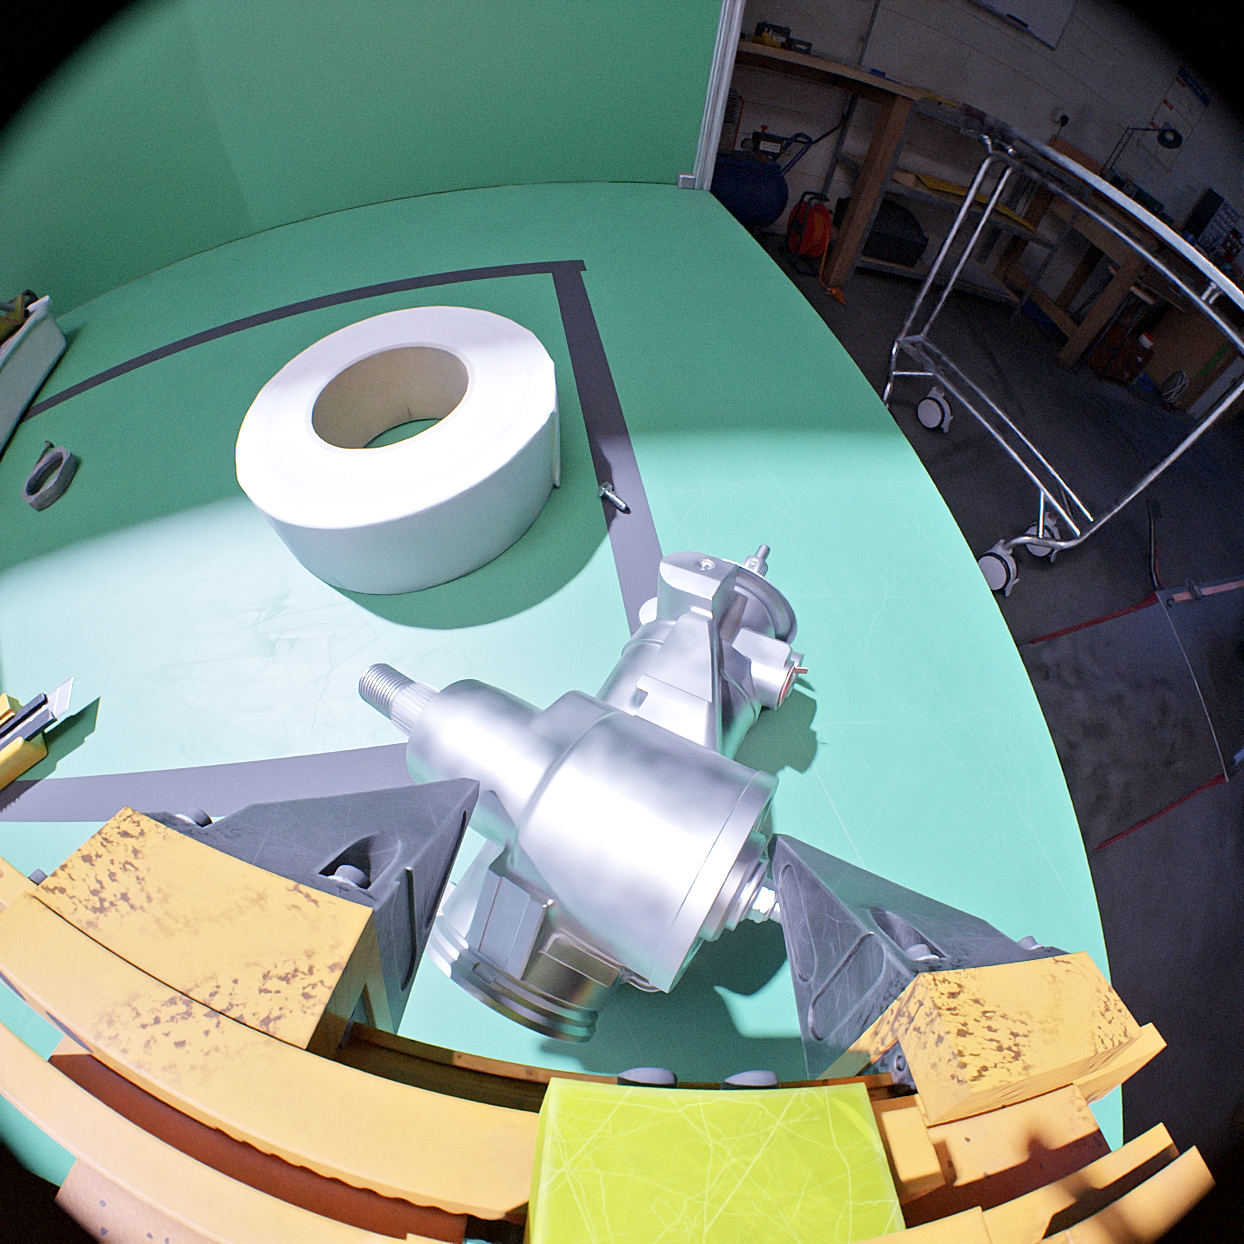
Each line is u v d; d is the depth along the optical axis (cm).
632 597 23.1
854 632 23.4
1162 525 145.1
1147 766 88.4
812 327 35.1
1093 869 85.7
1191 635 98.8
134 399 27.6
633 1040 15.4
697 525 25.2
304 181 37.7
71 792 15.9
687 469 26.8
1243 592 113.5
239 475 18.1
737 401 29.8
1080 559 126.9
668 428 28.1
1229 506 170.5
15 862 13.6
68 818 15.4
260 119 29.2
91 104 17.3
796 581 24.3
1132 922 79.5
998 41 94.9
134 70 17.1
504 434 19.7
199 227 36.8
